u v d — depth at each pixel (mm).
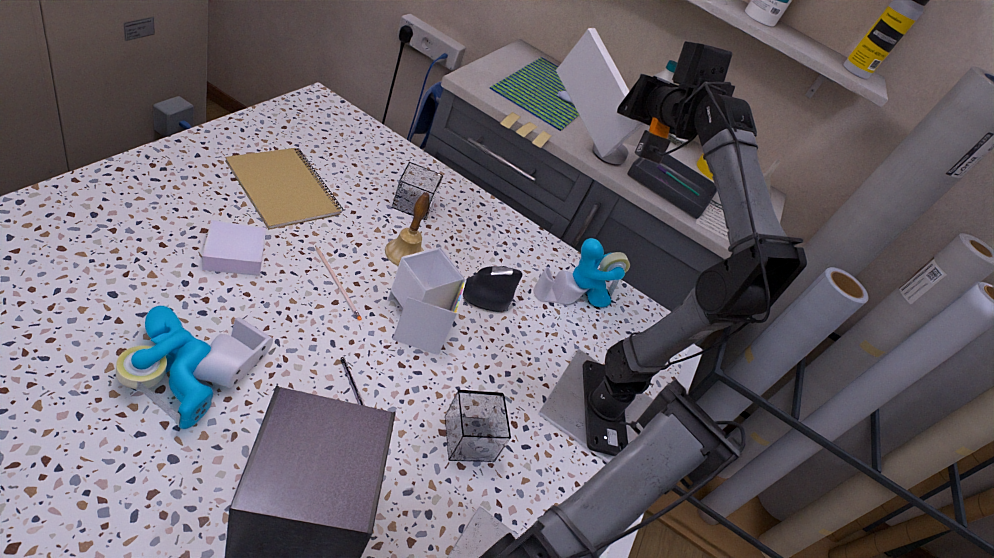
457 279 1053
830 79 1360
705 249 1408
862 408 1455
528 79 1615
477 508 882
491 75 1563
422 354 1042
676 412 583
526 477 945
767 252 747
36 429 753
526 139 1475
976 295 1236
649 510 1856
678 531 1842
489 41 1856
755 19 1390
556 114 1527
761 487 1727
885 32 1291
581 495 545
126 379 790
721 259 1402
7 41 1045
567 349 1172
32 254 919
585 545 514
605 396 1035
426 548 817
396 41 2005
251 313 980
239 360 859
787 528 1810
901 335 1528
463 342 1093
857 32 1427
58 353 828
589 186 1462
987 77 1229
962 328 1261
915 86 1429
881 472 1562
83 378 817
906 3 1253
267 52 2282
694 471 622
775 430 1845
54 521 694
